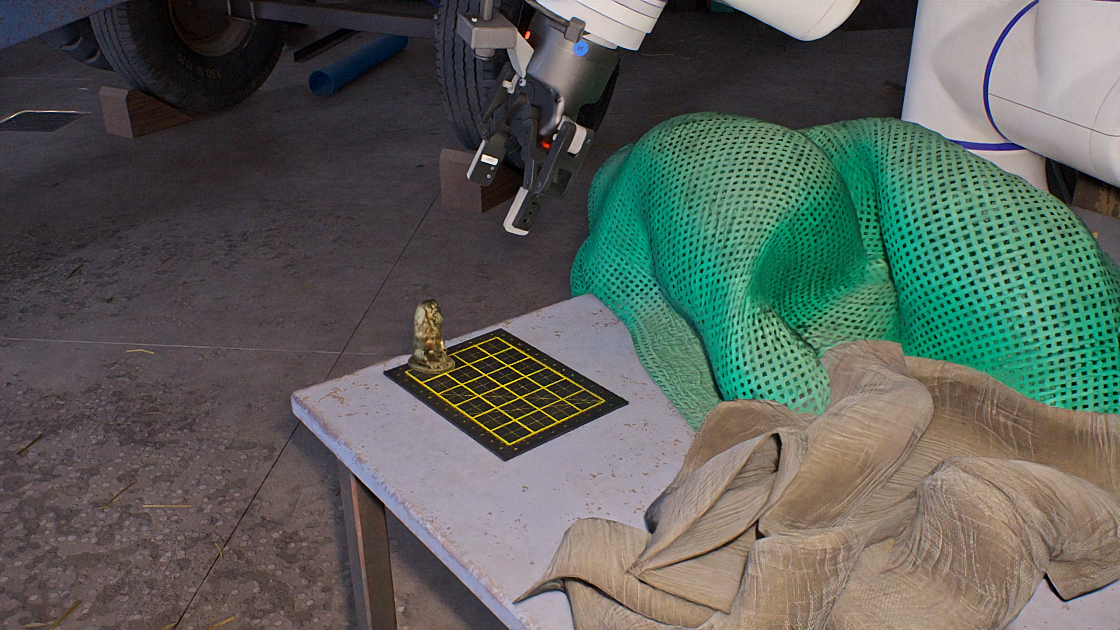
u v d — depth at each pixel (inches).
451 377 35.60
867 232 36.18
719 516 24.88
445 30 123.33
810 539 21.66
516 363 36.47
